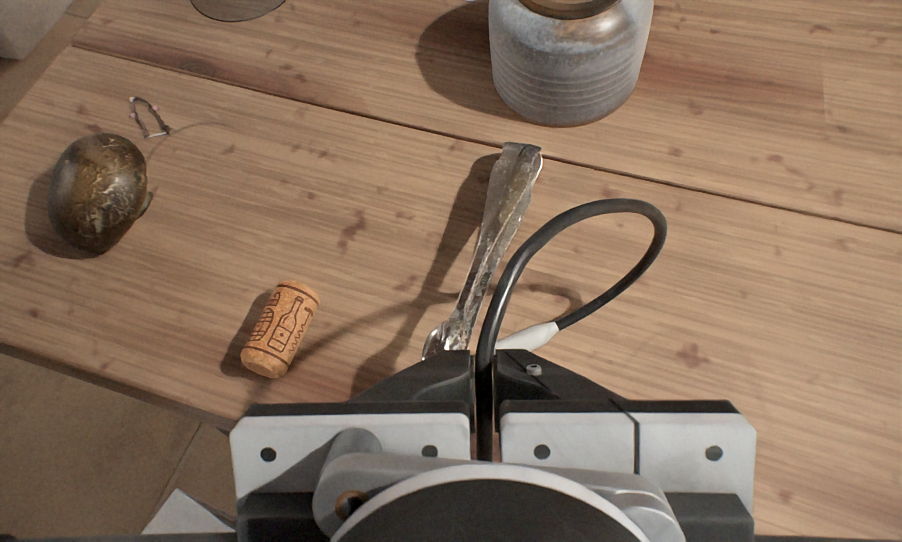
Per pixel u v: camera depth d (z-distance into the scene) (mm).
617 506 103
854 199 347
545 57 343
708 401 130
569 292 337
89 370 343
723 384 309
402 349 331
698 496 123
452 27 431
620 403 130
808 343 315
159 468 1204
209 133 408
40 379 1307
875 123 367
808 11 408
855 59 388
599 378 315
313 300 331
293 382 328
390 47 428
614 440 123
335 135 399
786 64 392
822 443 294
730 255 339
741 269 335
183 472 1197
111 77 436
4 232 386
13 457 1240
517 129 388
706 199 355
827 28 401
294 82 421
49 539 128
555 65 345
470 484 95
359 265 356
